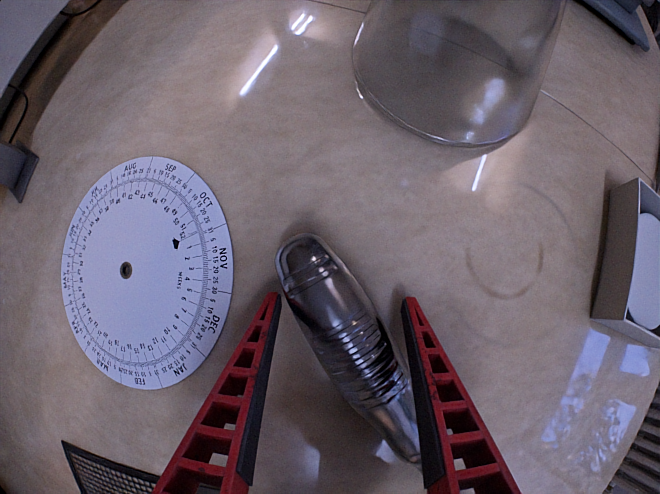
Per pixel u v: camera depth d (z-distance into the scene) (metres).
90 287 0.136
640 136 0.136
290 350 0.129
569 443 0.112
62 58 0.176
